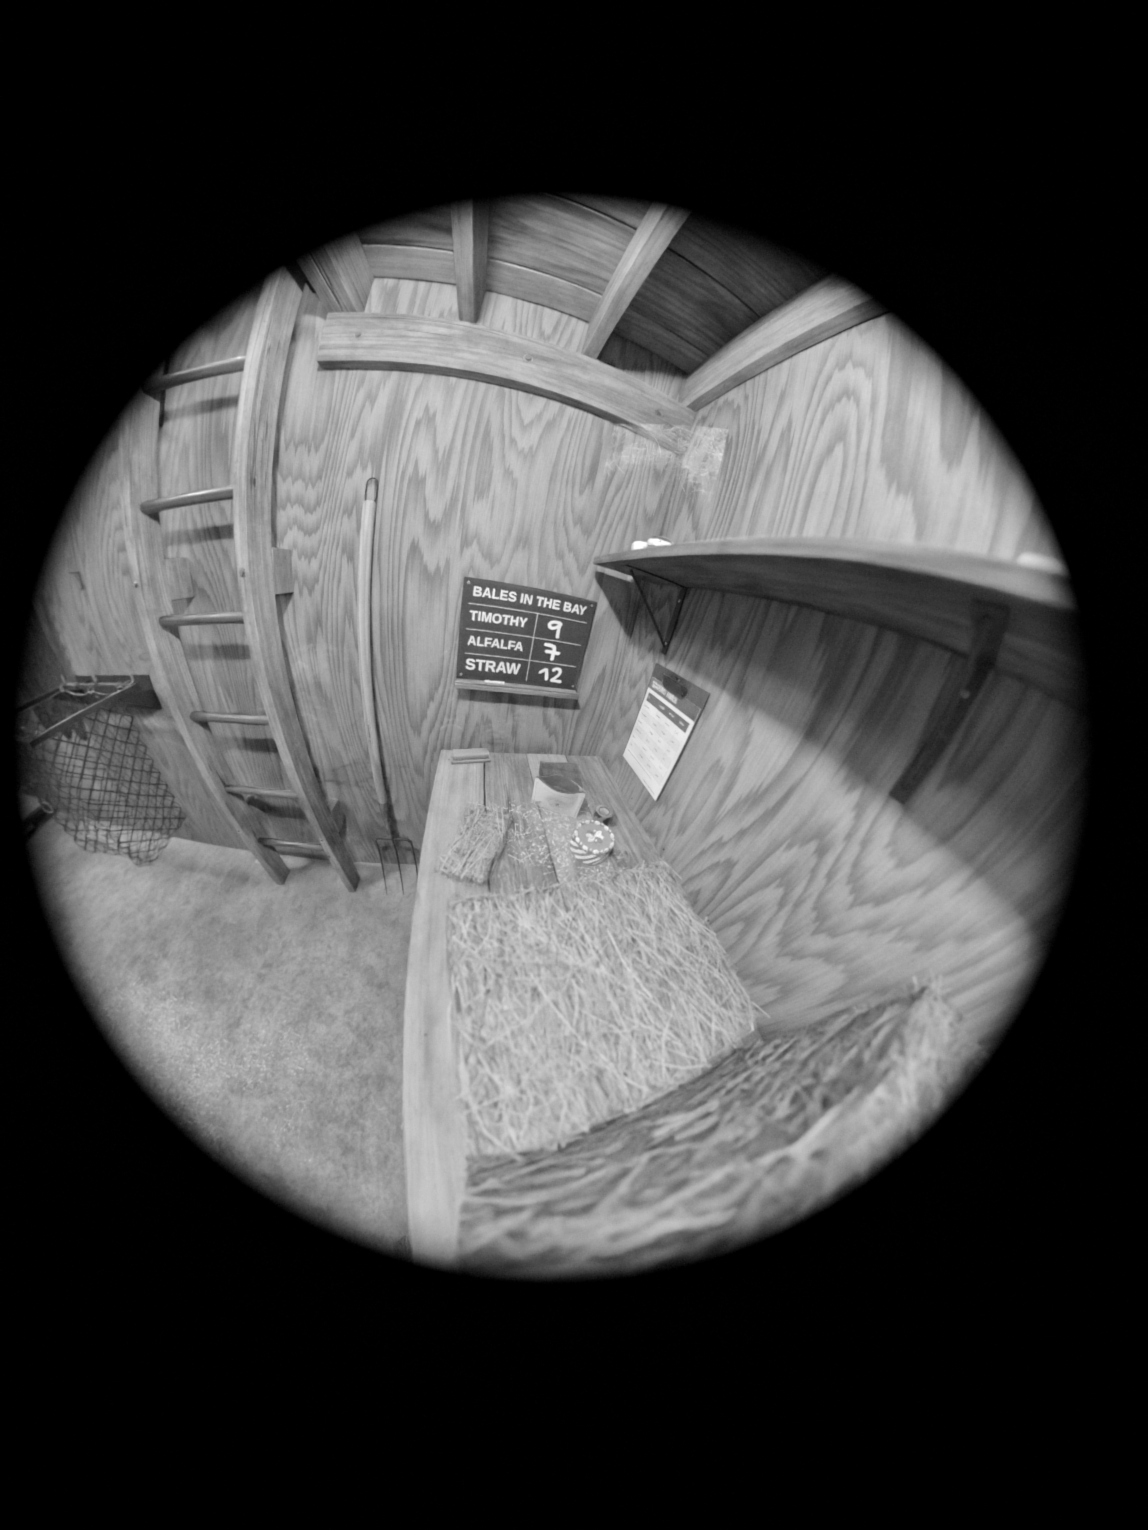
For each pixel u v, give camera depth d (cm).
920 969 12.5
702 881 51.2
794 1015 24.8
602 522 64.5
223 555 39.9
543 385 38.9
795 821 34.0
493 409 42.7
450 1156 12.7
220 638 49.9
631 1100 17.7
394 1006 67.1
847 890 24.2
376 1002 66.0
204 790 70.1
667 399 43.5
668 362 38.9
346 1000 62.5
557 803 69.0
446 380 35.8
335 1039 50.3
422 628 69.2
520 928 36.8
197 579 39.2
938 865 14.3
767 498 35.1
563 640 80.0
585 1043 24.0
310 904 86.5
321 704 71.3
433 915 41.4
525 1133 14.1
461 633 71.7
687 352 33.5
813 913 28.0
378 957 80.1
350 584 57.2
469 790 72.2
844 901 24.2
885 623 19.7
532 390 40.4
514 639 76.4
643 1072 20.9
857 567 13.6
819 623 30.6
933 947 12.1
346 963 73.5
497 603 69.7
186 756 61.0
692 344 30.8
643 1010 27.8
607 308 21.6
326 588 55.6
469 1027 23.4
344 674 69.1
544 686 86.9
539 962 32.9
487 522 58.7
